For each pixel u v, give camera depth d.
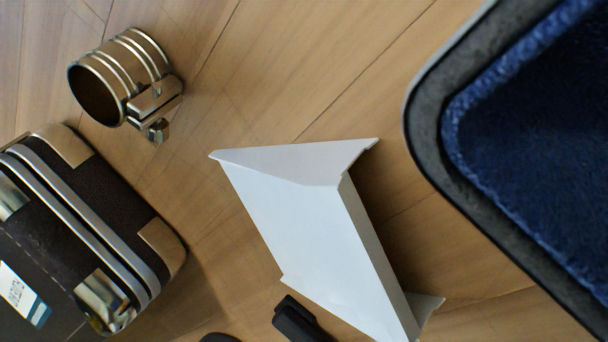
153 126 0.207
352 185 0.160
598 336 0.096
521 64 0.073
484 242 0.168
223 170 0.228
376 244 0.169
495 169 0.090
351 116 0.168
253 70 0.180
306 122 0.181
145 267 0.270
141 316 0.418
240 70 0.184
